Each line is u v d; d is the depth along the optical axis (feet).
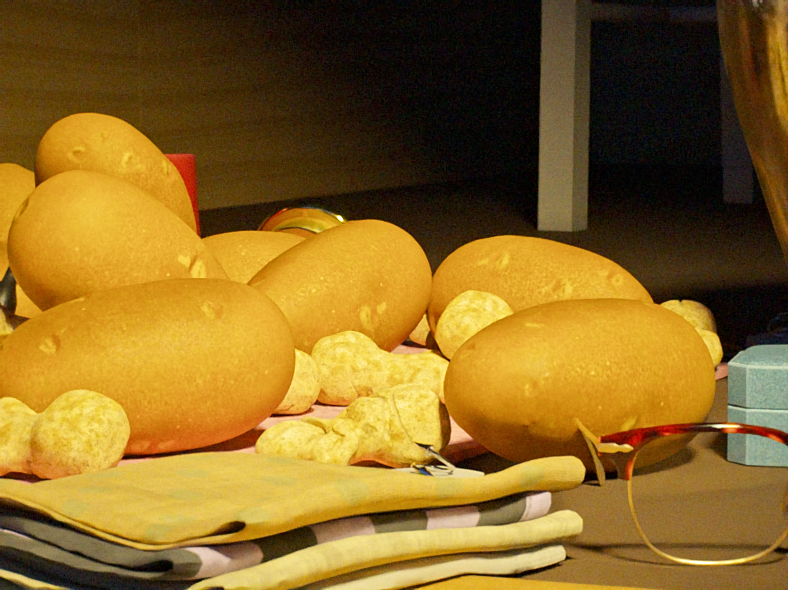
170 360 2.708
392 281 3.316
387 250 3.340
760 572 2.192
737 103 3.215
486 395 2.568
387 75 9.147
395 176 9.246
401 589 2.067
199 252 2.963
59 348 2.708
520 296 3.278
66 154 3.241
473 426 2.606
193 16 7.775
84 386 2.691
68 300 2.881
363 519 2.056
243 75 8.099
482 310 3.168
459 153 9.808
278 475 2.382
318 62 8.609
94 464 2.560
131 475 2.345
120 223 2.871
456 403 2.608
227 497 2.276
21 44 6.877
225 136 7.999
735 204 7.905
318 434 2.629
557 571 2.205
